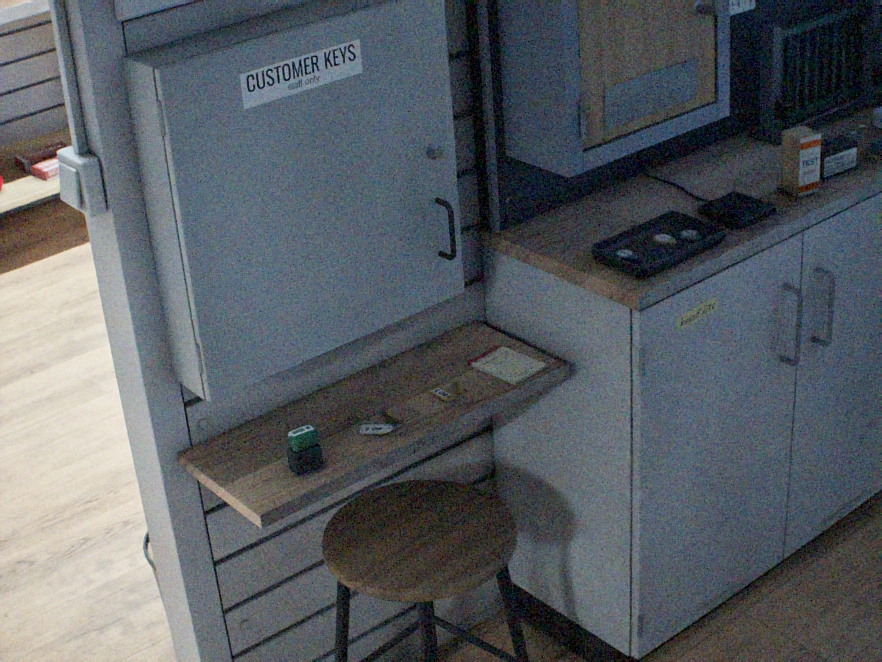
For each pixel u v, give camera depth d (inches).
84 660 107.43
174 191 74.71
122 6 72.73
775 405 98.72
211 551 89.54
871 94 110.48
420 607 85.52
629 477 91.74
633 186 99.56
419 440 84.54
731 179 99.58
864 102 111.22
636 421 89.37
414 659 105.33
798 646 103.08
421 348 94.47
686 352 89.90
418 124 83.65
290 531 93.18
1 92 183.97
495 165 91.97
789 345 97.43
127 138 76.26
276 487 81.04
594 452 93.77
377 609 100.95
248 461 83.67
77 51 73.74
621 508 93.53
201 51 73.61
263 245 79.33
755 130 107.93
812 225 94.87
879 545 112.96
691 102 93.58
